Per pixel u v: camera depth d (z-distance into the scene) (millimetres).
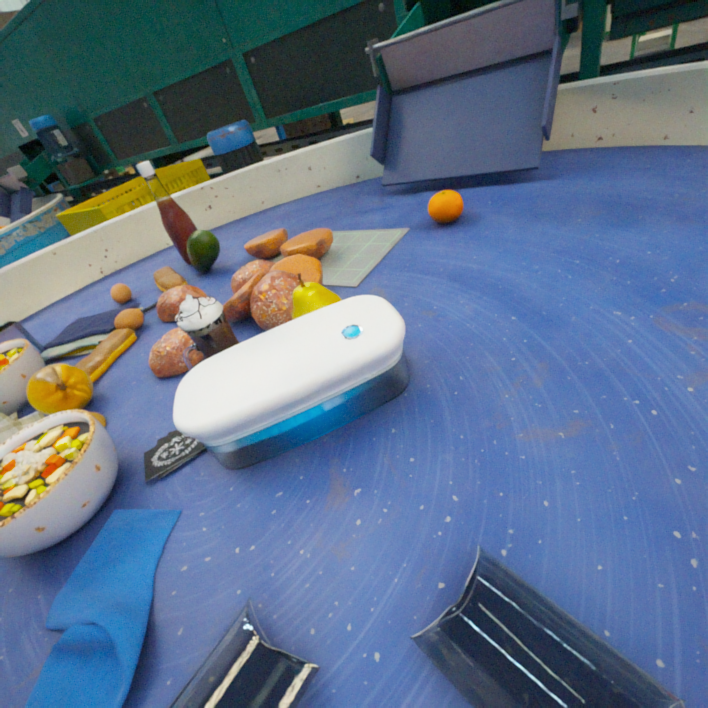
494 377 412
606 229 576
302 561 316
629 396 350
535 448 336
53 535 368
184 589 326
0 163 2914
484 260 604
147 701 270
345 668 253
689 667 211
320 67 1260
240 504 377
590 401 357
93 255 1112
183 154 2146
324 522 337
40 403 541
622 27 866
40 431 450
